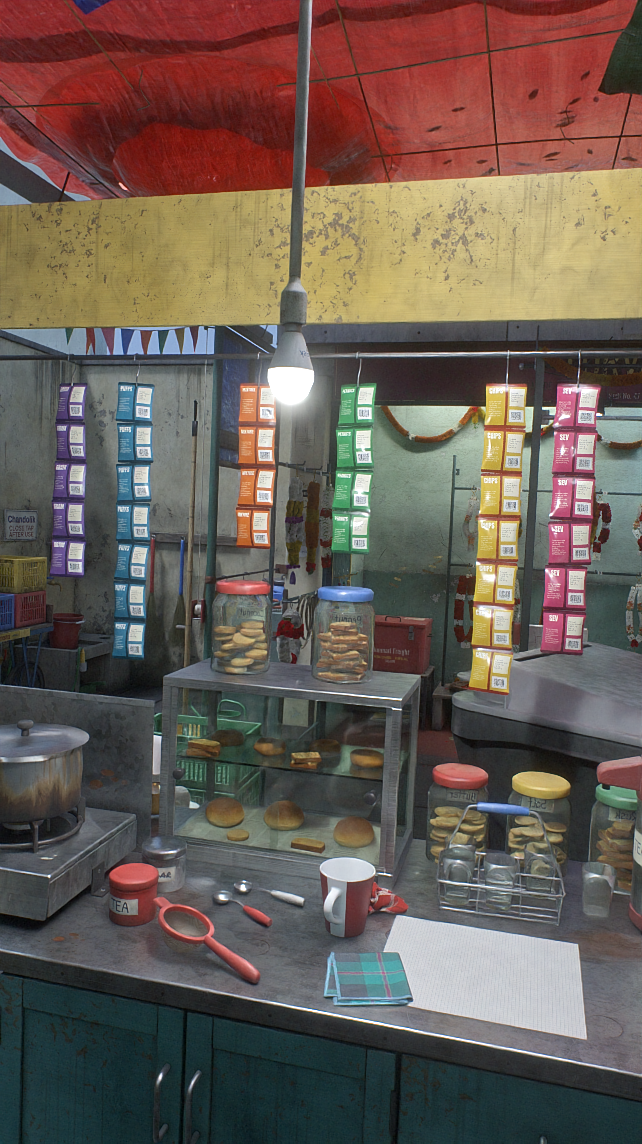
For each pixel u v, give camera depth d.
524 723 2.021
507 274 1.640
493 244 1.644
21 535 6.505
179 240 1.808
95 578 7.278
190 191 2.516
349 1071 1.115
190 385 6.966
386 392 5.119
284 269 1.753
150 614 7.091
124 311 1.849
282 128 2.322
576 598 1.618
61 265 1.882
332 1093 1.128
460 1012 1.133
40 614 5.775
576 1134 1.047
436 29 1.996
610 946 1.332
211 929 1.263
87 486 7.253
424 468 6.512
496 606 1.661
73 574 1.895
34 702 1.656
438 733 6.022
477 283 1.655
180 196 1.802
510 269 1.638
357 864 1.383
